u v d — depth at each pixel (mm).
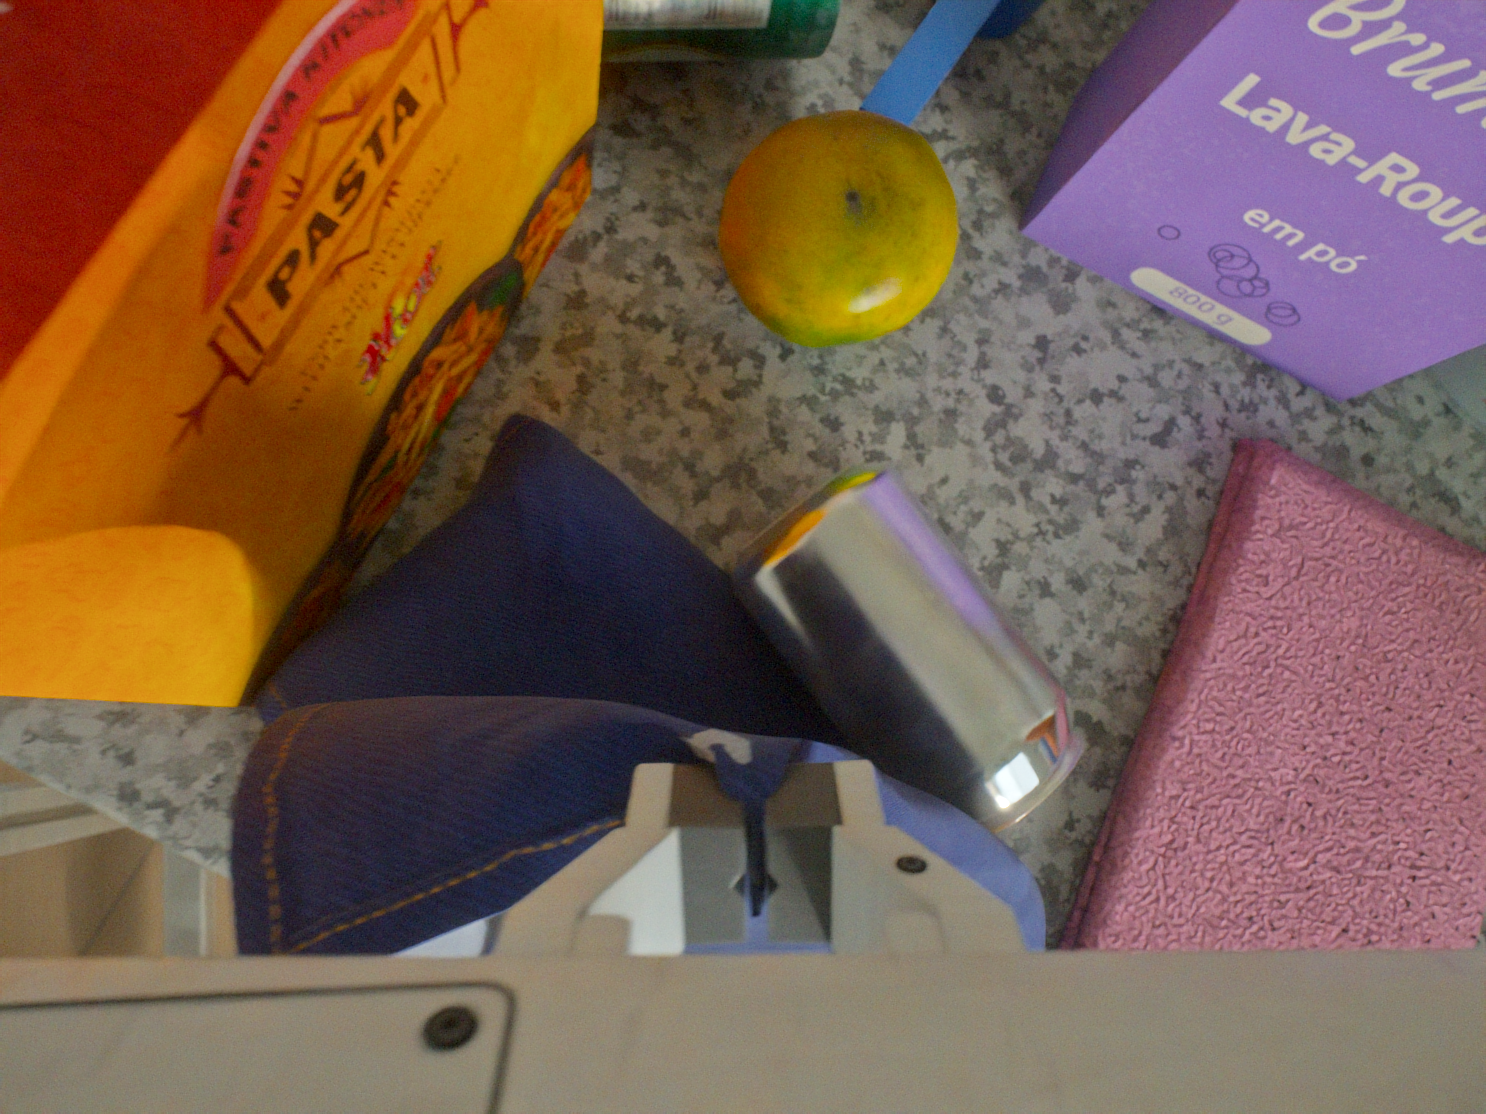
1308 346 384
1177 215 351
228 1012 85
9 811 644
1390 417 411
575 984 87
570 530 325
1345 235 327
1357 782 372
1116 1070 77
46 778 314
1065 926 355
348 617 302
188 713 323
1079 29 418
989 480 379
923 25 366
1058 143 401
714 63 390
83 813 758
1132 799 356
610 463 358
